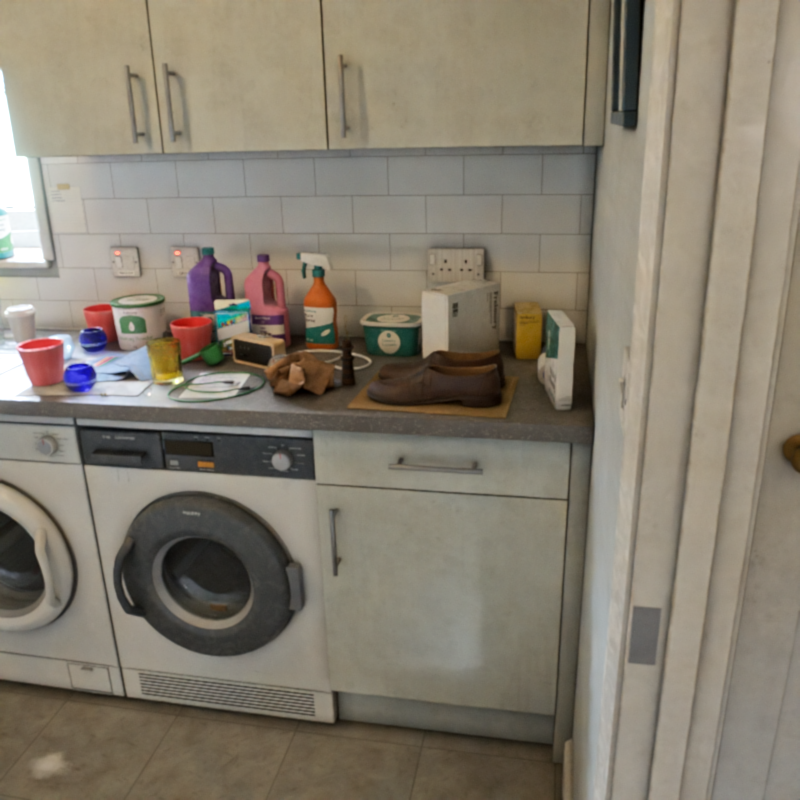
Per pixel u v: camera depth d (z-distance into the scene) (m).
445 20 1.622
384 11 1.639
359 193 2.101
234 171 2.145
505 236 2.066
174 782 1.889
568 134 1.653
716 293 0.667
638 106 0.939
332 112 1.730
